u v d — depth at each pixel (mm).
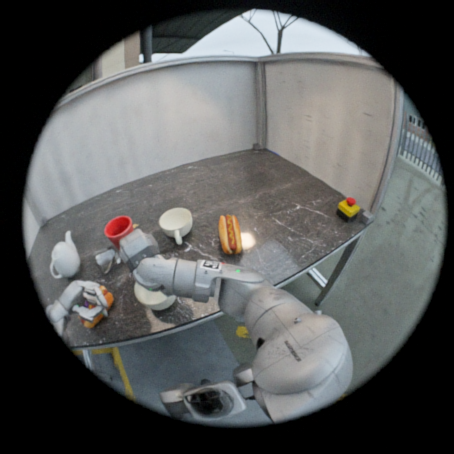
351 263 1413
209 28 1809
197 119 997
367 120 534
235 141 1190
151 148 972
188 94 877
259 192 840
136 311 431
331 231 634
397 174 2779
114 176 947
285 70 780
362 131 581
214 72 851
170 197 847
